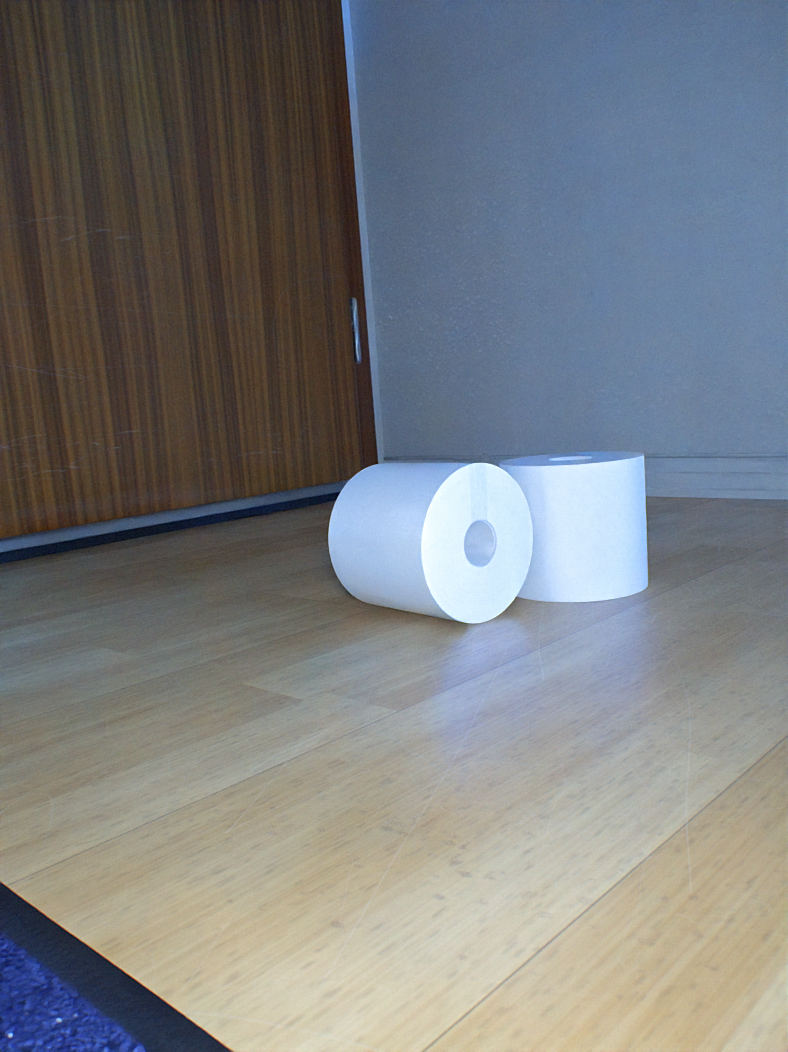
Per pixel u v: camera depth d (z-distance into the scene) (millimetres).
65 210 1229
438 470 690
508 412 1530
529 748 454
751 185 1200
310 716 524
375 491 714
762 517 1088
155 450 1346
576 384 1431
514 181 1450
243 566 1028
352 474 1644
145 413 1332
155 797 430
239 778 444
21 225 1186
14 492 1195
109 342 1285
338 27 1595
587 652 605
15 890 354
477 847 360
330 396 1597
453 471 675
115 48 1271
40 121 1198
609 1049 246
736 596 722
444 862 350
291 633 715
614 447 1402
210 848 376
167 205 1343
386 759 454
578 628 665
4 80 1162
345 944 303
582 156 1362
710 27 1204
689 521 1100
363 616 752
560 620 691
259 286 1473
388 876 343
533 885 329
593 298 1387
